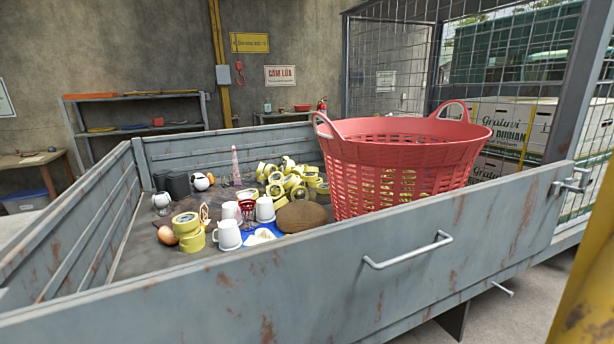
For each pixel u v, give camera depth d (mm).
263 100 3954
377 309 696
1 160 2706
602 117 1062
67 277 711
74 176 3258
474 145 864
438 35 2459
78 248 787
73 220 797
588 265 365
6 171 2986
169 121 3518
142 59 3213
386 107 4930
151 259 1079
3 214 2929
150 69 3274
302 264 548
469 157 898
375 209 988
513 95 1998
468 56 2489
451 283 814
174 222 1080
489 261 875
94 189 997
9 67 2768
